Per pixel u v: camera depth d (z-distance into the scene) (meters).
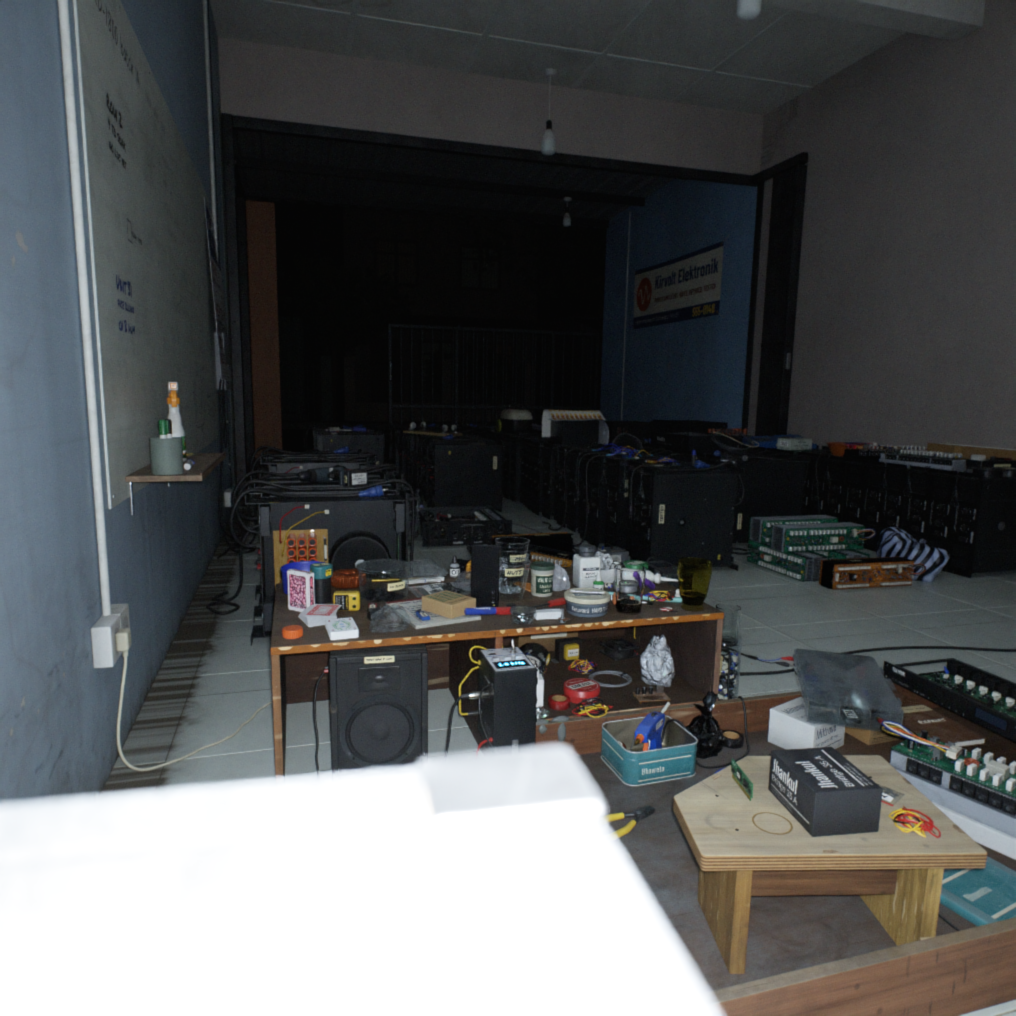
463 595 1.699
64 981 0.092
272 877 0.112
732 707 1.755
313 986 0.091
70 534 1.379
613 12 4.414
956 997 1.004
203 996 0.090
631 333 8.425
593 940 0.100
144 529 2.050
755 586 3.297
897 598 3.138
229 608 2.833
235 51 4.853
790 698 1.800
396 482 2.755
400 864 0.115
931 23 4.070
